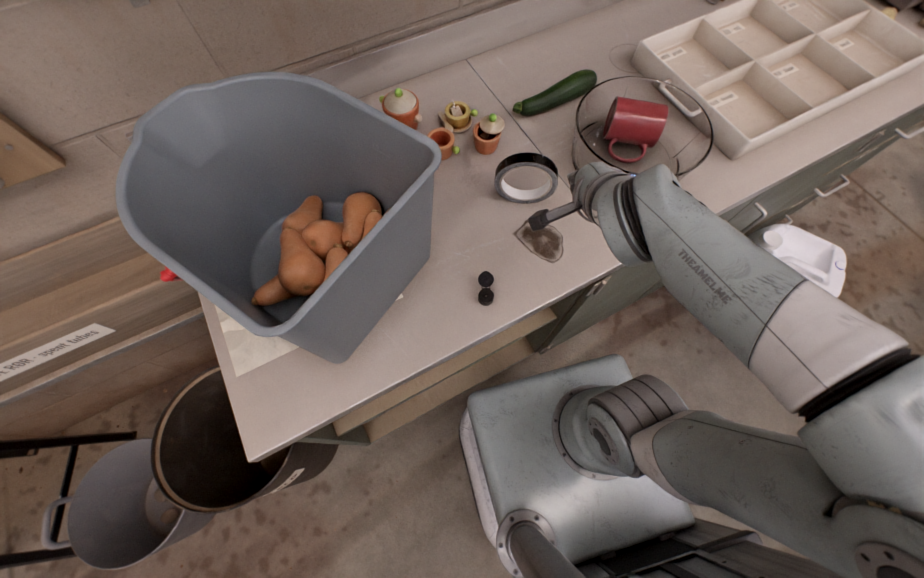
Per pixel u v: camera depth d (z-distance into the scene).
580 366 0.673
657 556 0.515
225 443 1.223
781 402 0.231
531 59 0.906
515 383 0.662
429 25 0.819
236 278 0.619
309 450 1.101
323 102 0.523
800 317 0.219
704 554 0.481
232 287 0.576
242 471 1.244
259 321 0.401
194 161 0.538
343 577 1.249
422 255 0.641
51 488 1.349
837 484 0.210
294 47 0.725
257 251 0.696
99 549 1.111
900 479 0.183
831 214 1.806
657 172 0.297
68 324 0.708
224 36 0.657
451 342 0.635
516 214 0.734
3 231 0.744
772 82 0.820
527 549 0.452
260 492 0.913
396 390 1.007
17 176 0.653
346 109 0.505
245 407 0.594
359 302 0.511
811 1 0.985
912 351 1.547
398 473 1.370
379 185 0.618
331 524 1.307
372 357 0.625
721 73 0.880
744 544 0.488
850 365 0.198
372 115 0.482
